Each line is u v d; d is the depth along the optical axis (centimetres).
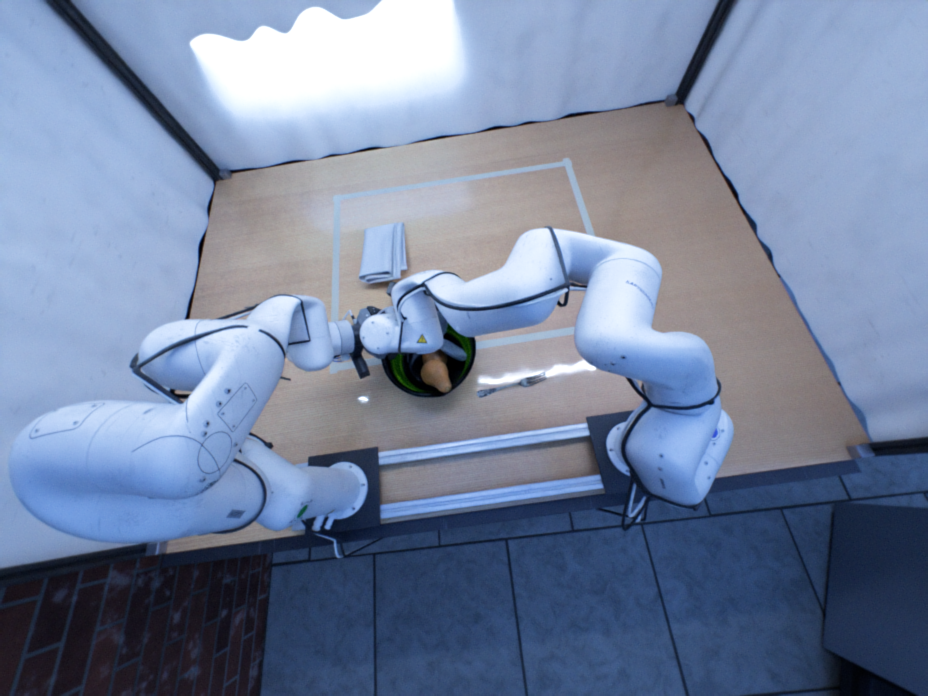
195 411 30.8
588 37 107.6
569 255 45.3
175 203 111.2
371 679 140.3
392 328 63.1
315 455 90.3
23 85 75.6
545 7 98.7
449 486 84.9
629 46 110.1
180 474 29.2
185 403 31.0
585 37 107.5
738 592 141.4
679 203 110.7
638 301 39.1
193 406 30.9
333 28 97.0
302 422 93.9
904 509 123.3
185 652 112.3
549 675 136.4
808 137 85.8
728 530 149.6
